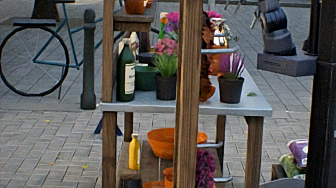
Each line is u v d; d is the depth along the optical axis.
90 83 6.404
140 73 2.984
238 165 4.914
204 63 2.275
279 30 3.317
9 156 4.919
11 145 5.200
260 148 2.795
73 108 6.467
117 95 2.786
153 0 3.600
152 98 2.867
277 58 3.306
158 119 6.167
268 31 3.320
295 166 4.118
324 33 3.272
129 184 2.908
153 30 7.068
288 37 3.330
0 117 6.028
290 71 3.248
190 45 1.806
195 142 1.857
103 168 2.809
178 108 2.613
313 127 3.364
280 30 3.317
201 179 1.981
